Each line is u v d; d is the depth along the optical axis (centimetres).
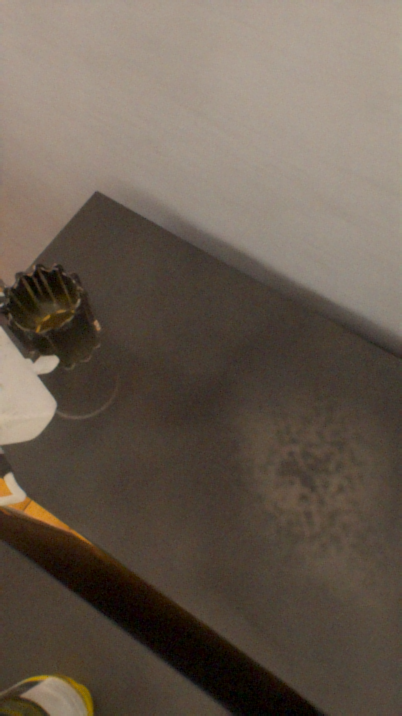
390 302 54.0
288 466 51.2
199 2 38.8
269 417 53.0
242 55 40.3
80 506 49.7
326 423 52.8
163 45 43.9
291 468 51.1
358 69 35.9
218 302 57.8
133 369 54.8
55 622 46.1
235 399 53.6
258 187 51.2
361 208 45.9
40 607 46.6
